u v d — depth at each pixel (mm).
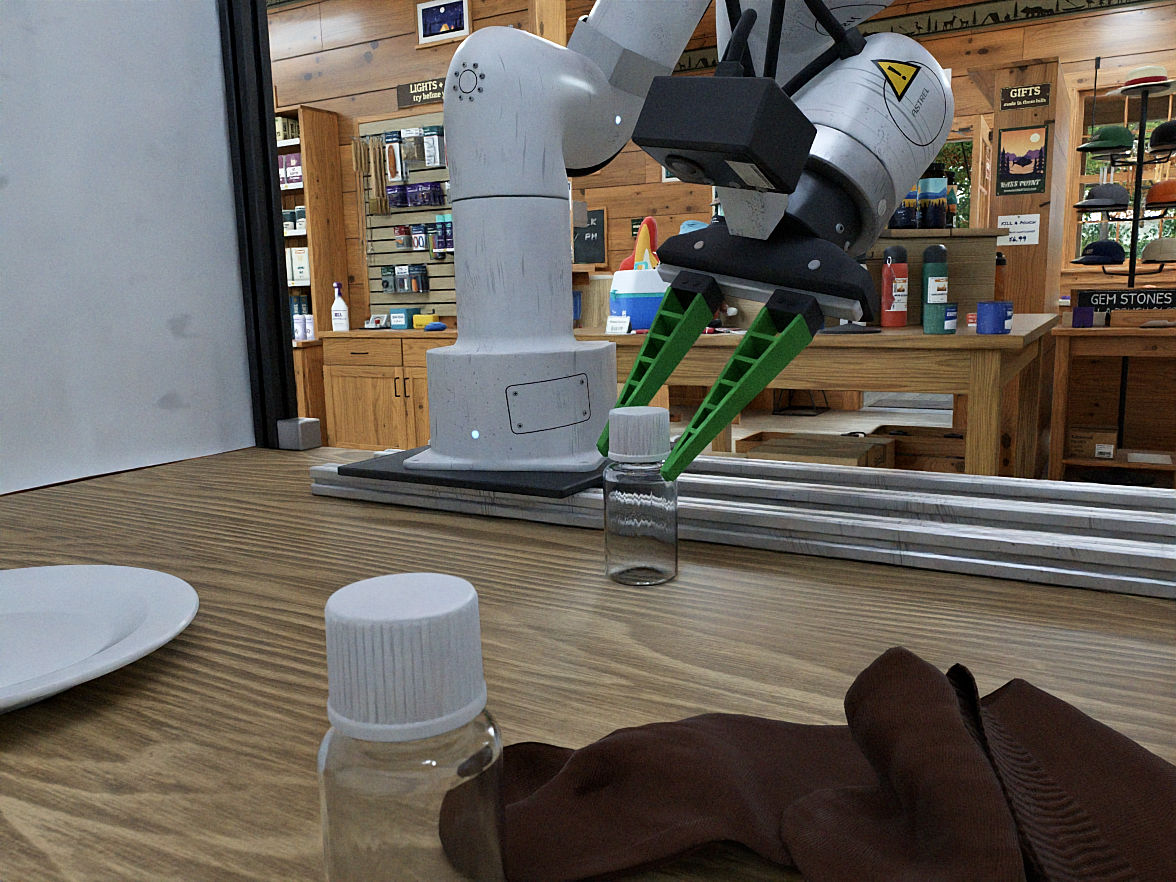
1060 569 419
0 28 666
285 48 5706
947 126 483
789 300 439
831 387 2588
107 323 751
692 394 7911
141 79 760
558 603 414
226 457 821
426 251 5402
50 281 710
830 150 449
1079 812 222
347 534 544
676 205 7880
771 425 6682
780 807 235
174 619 357
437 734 166
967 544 437
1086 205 4411
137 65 756
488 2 4945
